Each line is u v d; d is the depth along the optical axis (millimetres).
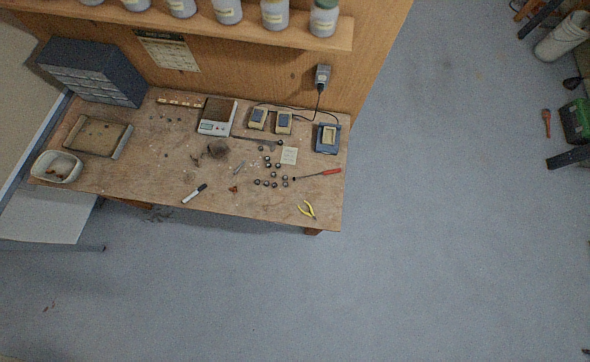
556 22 2386
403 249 1790
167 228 1795
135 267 1698
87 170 1100
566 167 2061
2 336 1537
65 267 1685
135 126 1184
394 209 1893
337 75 1003
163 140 1162
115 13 733
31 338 1538
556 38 2284
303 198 1082
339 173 1129
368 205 1898
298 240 1792
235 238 1784
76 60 990
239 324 1596
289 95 1177
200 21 731
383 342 1583
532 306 1682
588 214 1923
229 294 1655
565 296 1710
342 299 1664
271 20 684
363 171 1997
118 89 1099
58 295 1625
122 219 1809
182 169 1114
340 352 1558
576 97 2323
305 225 1041
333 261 1748
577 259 1800
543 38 2584
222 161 1133
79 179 1084
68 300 1616
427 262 1763
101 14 730
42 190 1633
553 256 1803
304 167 1134
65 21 951
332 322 1615
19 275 1660
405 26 2588
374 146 2080
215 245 1763
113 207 1838
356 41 838
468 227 1860
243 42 916
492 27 2620
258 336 1576
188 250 1746
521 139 2144
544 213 1916
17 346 1521
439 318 1641
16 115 1068
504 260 1783
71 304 1609
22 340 1533
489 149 2101
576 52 2496
